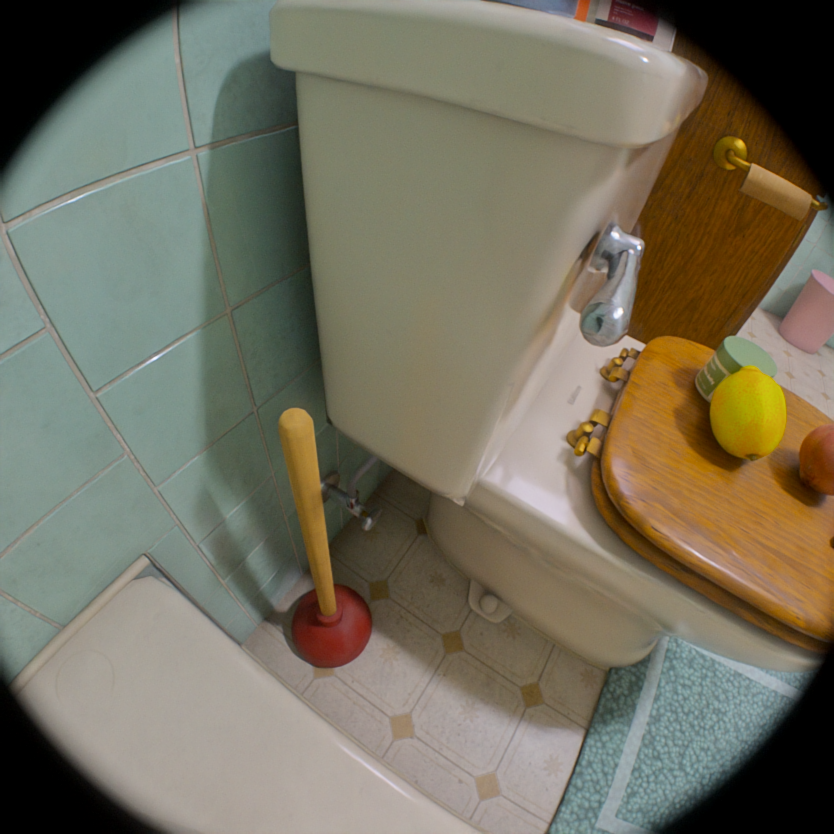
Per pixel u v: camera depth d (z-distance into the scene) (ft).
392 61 0.530
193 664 0.977
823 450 1.165
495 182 0.602
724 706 2.032
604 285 0.590
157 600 1.064
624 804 1.719
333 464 1.977
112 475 0.911
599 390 1.704
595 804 1.724
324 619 1.925
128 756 0.819
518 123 0.530
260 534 1.690
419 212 0.708
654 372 1.570
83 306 0.679
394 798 0.843
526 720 2.003
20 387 0.642
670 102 0.469
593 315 0.539
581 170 0.543
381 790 0.852
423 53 0.502
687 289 2.413
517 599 2.278
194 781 0.813
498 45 0.451
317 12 0.530
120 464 0.918
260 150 0.827
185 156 0.703
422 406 1.048
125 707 0.888
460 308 0.790
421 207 0.699
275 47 0.607
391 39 0.509
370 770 0.877
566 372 1.756
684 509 1.175
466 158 0.602
